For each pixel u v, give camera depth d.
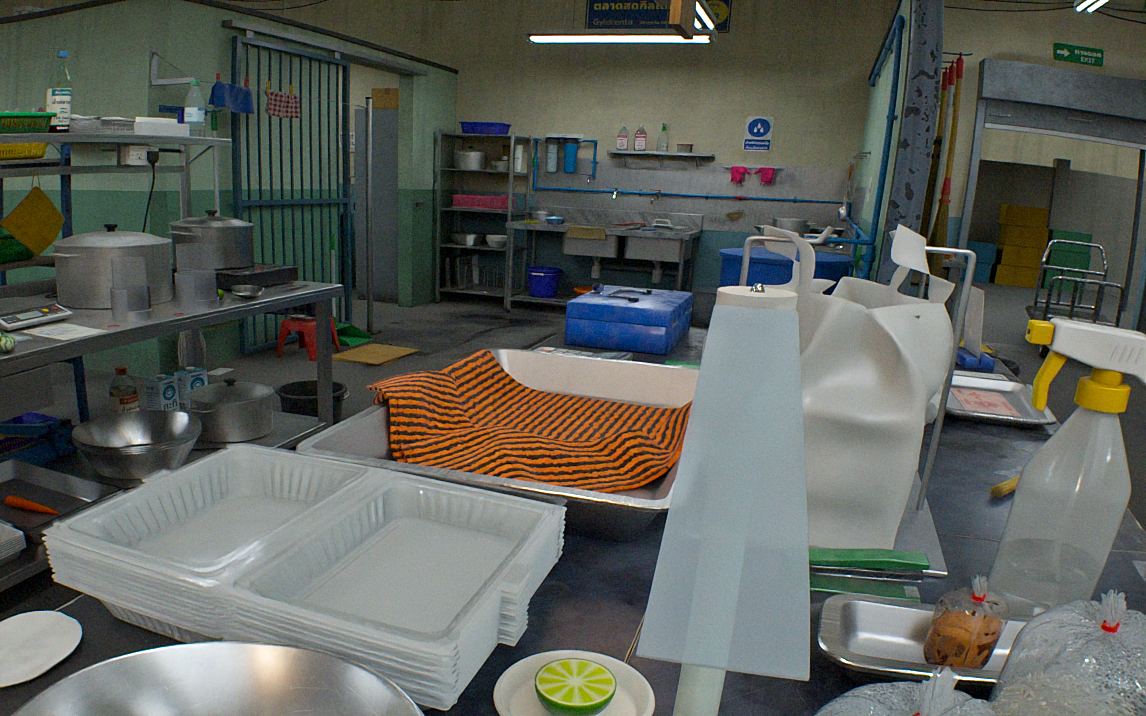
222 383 2.652
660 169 6.204
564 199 6.496
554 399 1.002
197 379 2.797
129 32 3.483
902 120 2.798
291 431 2.690
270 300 2.358
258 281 2.527
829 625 0.473
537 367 1.054
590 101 6.236
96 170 2.384
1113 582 0.564
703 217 6.198
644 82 6.076
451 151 6.611
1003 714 0.320
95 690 0.319
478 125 6.200
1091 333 0.466
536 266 6.471
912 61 2.655
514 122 6.462
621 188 6.333
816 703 0.434
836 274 3.519
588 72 6.183
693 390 0.998
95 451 2.130
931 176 3.305
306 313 2.833
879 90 4.281
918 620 0.491
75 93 3.665
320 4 6.700
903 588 0.566
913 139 2.703
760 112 5.882
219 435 2.539
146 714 0.334
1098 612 0.328
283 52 4.406
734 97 5.910
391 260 6.429
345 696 0.349
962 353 1.355
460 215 6.779
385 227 6.368
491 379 1.003
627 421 0.924
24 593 1.853
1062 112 5.156
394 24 6.551
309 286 2.640
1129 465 3.209
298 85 4.590
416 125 5.989
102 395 3.614
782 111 5.834
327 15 6.707
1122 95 4.847
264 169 4.430
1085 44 5.026
